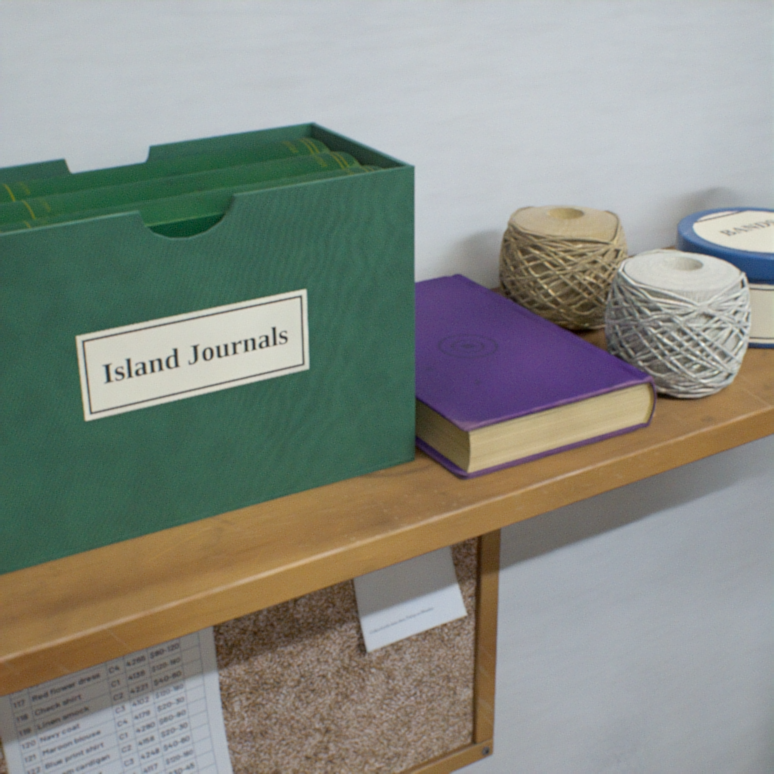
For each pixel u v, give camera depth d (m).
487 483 0.674
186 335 0.604
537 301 0.834
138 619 0.573
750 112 1.003
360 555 0.627
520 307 0.811
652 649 1.170
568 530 1.057
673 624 1.173
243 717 0.934
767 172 1.036
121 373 0.594
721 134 0.995
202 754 0.922
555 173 0.923
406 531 0.637
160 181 0.629
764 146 1.024
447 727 1.050
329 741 0.987
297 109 0.801
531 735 1.123
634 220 0.978
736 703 1.270
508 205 0.911
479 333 0.774
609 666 1.146
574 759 1.166
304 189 0.608
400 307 0.657
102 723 0.871
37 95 0.715
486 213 0.904
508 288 0.849
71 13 0.709
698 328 0.734
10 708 0.828
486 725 1.065
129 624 0.571
